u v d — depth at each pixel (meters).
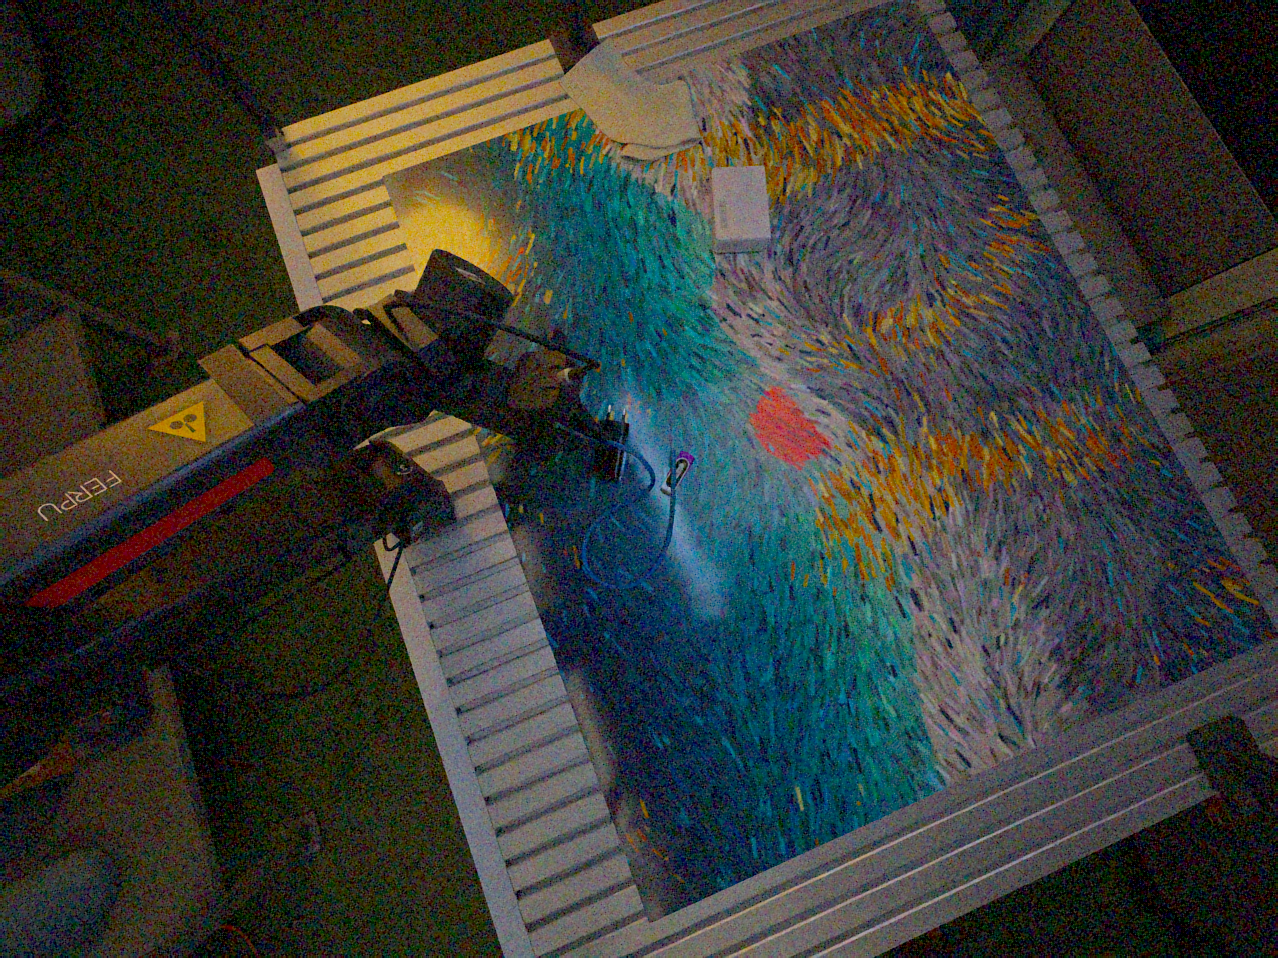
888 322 0.571
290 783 1.160
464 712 0.507
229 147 1.416
